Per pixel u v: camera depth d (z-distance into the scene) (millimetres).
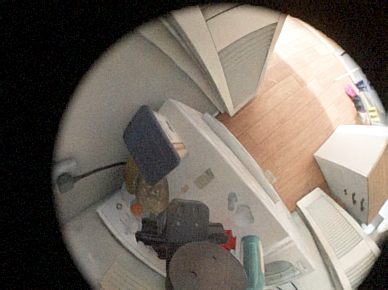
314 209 988
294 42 551
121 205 411
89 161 227
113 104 189
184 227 107
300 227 1087
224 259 79
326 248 565
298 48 585
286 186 1247
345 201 815
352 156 530
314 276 517
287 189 1258
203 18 62
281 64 755
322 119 896
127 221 391
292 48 610
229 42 160
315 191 1150
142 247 394
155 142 214
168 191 365
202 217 116
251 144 1149
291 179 1209
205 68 236
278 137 1078
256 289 202
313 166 1108
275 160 1167
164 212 208
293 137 1047
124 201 434
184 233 106
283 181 1233
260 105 991
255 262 248
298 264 421
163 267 406
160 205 338
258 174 472
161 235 157
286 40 567
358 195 515
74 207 207
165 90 335
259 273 242
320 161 983
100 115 170
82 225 245
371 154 342
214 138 367
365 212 450
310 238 869
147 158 231
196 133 300
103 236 335
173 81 320
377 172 295
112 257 308
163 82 288
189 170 341
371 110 386
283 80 835
